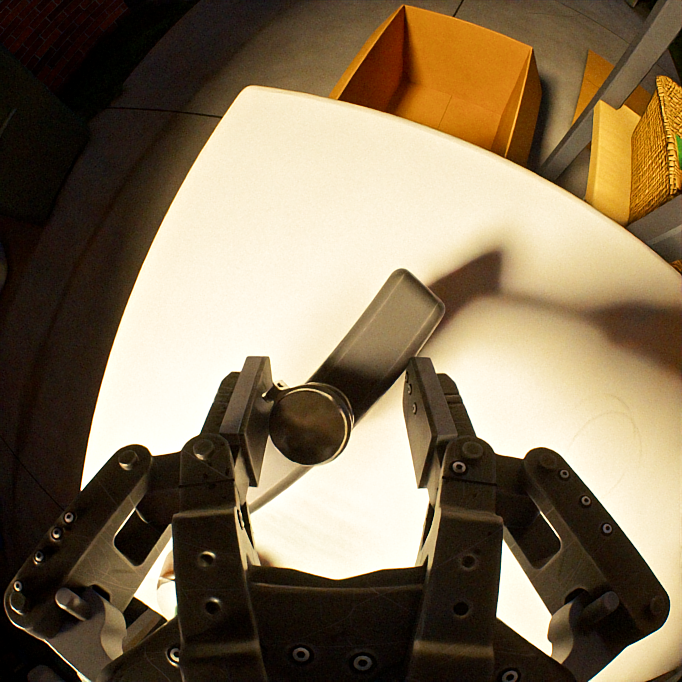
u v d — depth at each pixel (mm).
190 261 223
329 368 113
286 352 212
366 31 1012
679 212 160
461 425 89
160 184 1054
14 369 1111
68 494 1041
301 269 214
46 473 1061
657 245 196
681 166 253
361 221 212
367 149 214
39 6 576
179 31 1130
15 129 695
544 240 198
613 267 191
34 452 1075
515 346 197
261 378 102
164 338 222
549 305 196
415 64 744
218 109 1050
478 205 204
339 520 203
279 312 214
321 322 211
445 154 209
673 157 203
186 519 53
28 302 1115
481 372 199
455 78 734
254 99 227
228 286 219
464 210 205
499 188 203
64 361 1066
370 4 1023
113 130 1113
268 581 50
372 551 199
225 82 1059
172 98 1084
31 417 1083
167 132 1070
